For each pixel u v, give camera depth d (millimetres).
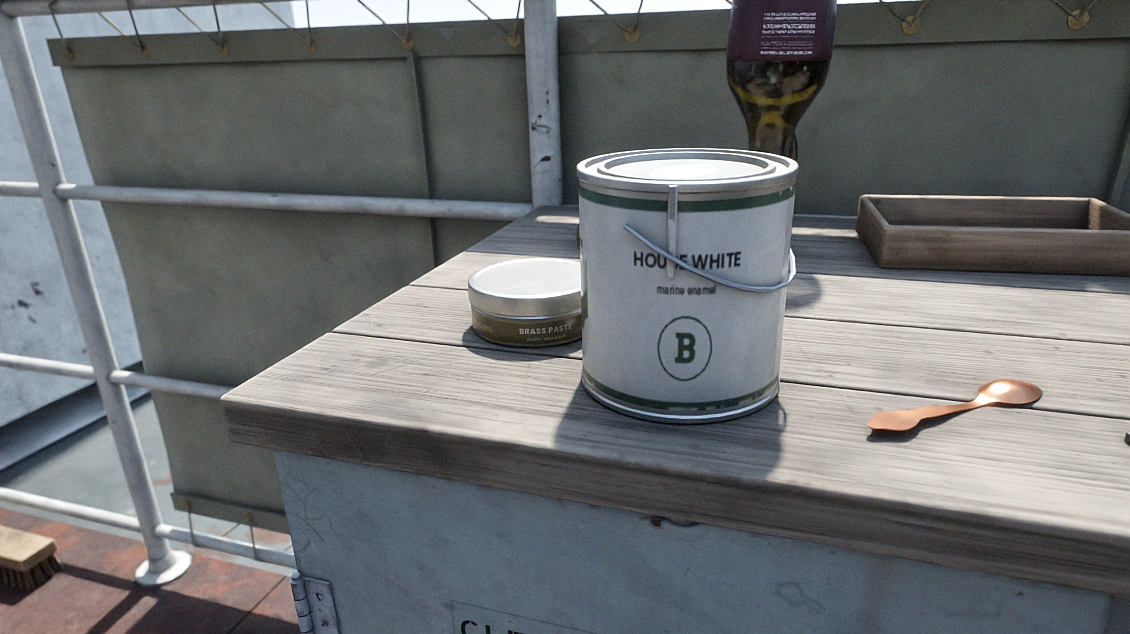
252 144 1042
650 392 356
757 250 332
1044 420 351
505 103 896
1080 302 500
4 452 2131
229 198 1042
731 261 328
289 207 1015
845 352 434
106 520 1427
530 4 802
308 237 1066
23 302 2061
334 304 1100
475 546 396
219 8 4247
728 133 826
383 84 941
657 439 346
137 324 1267
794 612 344
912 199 675
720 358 345
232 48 983
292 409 389
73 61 1078
